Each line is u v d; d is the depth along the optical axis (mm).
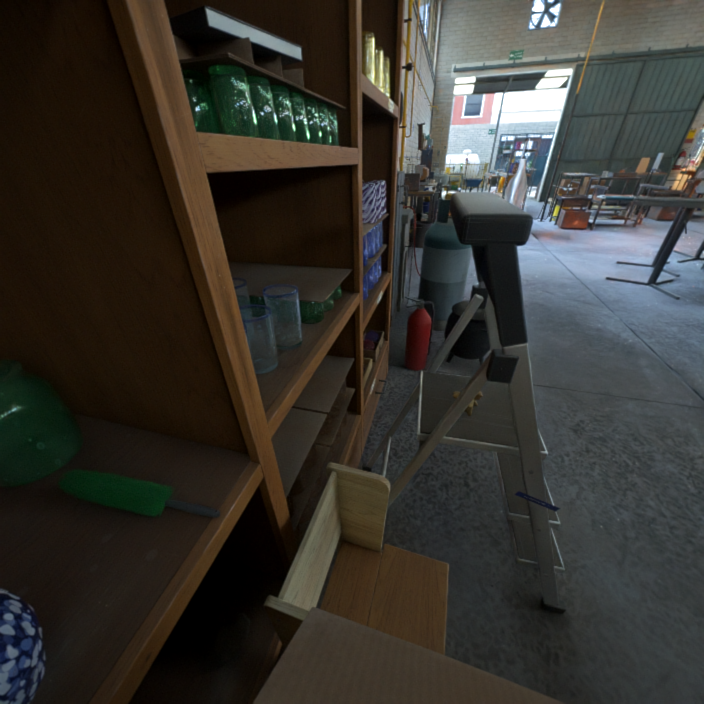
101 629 333
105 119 289
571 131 8535
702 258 4081
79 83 278
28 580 374
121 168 311
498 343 942
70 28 256
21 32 268
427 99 7745
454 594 1008
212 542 412
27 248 409
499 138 13478
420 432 788
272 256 1059
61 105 293
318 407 950
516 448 742
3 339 548
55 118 302
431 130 9046
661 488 1313
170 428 555
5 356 579
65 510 449
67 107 292
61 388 586
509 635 919
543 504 737
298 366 667
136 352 464
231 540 760
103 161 312
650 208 6744
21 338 530
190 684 653
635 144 8330
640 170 8188
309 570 631
